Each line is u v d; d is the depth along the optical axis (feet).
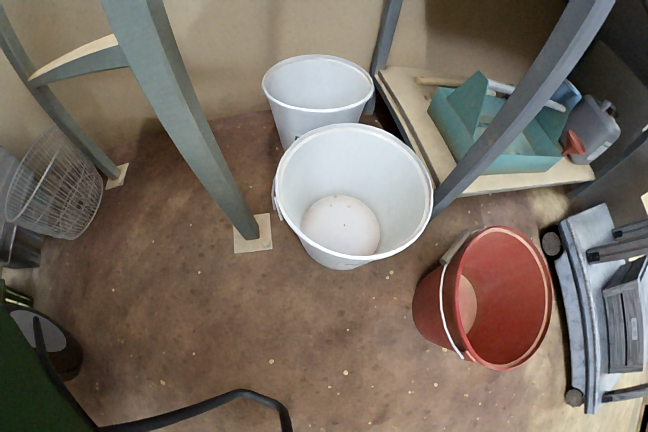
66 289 1.438
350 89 1.984
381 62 1.927
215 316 1.601
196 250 1.803
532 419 1.155
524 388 1.347
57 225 1.728
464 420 1.276
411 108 1.764
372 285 1.792
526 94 0.606
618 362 0.711
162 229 1.858
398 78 1.963
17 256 1.054
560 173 1.692
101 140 2.063
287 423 1.038
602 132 1.225
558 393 1.235
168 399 1.238
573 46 0.314
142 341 1.416
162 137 2.337
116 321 1.438
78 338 1.256
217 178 1.031
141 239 1.797
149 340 1.432
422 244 1.955
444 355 1.558
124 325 1.441
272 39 1.727
